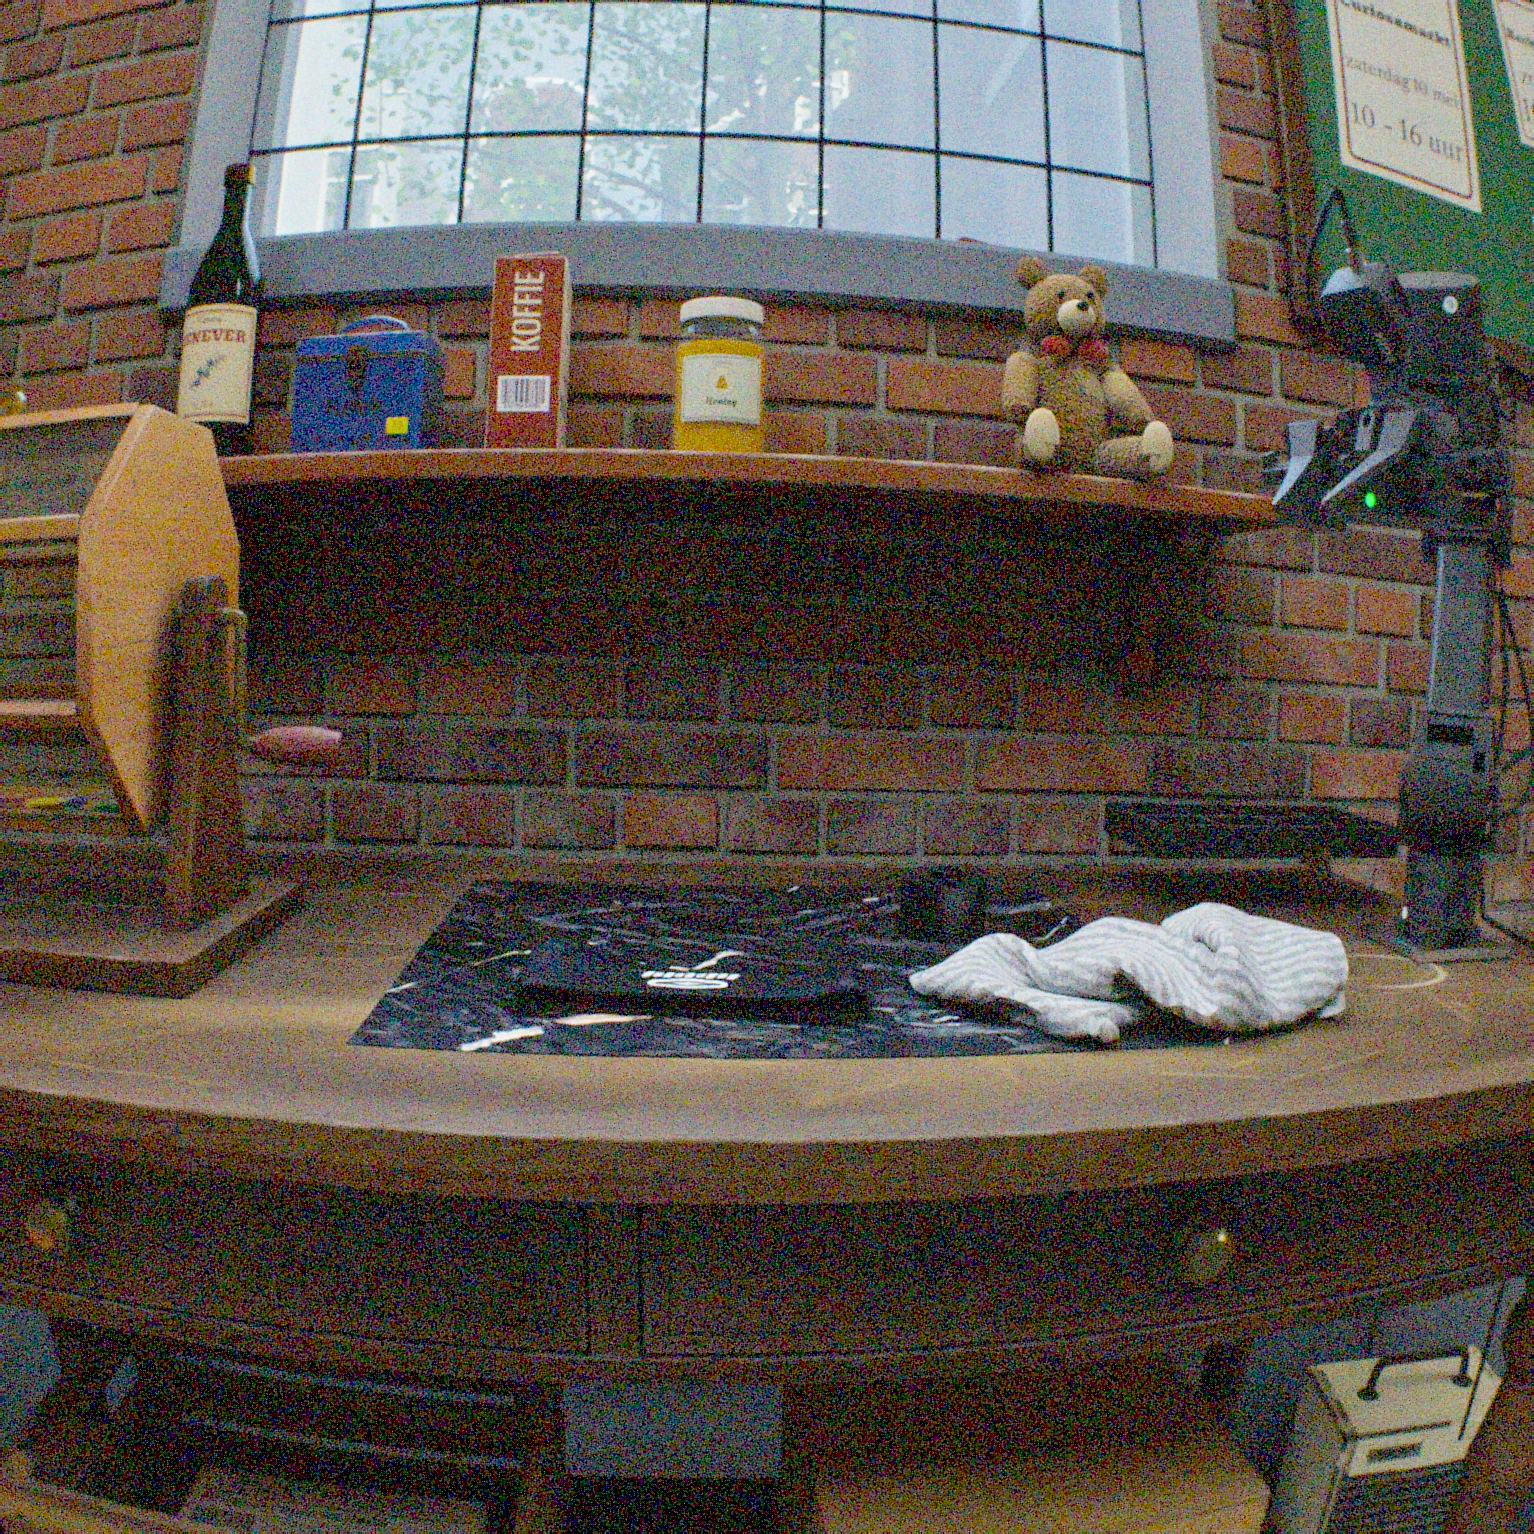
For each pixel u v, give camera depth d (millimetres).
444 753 1088
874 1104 517
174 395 1032
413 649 1077
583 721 1101
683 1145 474
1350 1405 1055
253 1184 525
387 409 926
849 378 1079
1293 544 1126
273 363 1037
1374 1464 1000
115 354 1024
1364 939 813
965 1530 716
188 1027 559
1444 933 752
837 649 1104
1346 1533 1014
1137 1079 544
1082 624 1118
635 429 1070
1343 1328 1226
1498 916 1191
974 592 1107
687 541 1088
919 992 686
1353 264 570
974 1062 572
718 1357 555
